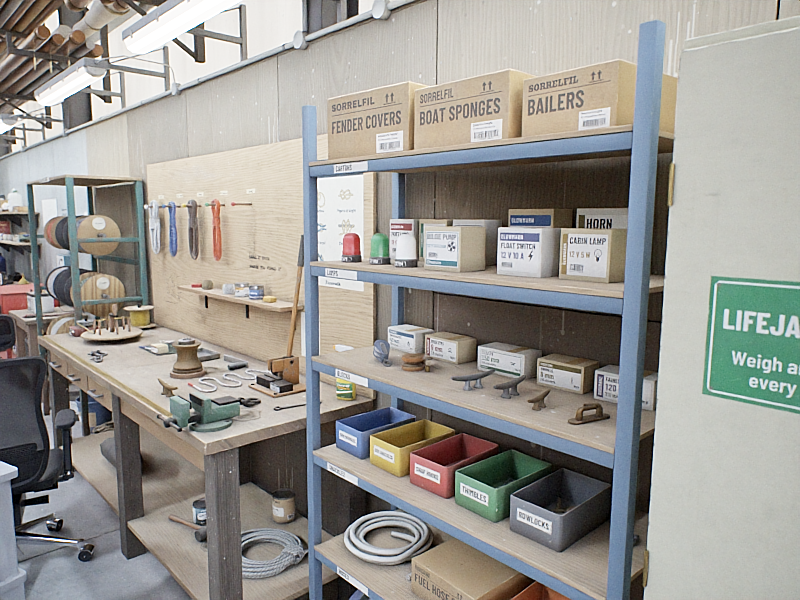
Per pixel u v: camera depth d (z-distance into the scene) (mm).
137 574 2758
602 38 1619
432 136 1585
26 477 2583
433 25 2066
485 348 1808
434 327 2189
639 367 1166
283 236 2862
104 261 5020
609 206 1645
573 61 1688
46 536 2818
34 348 5221
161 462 3546
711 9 1413
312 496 2070
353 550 2005
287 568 2477
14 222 7268
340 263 1884
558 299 1276
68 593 2616
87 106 5637
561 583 1333
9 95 5867
